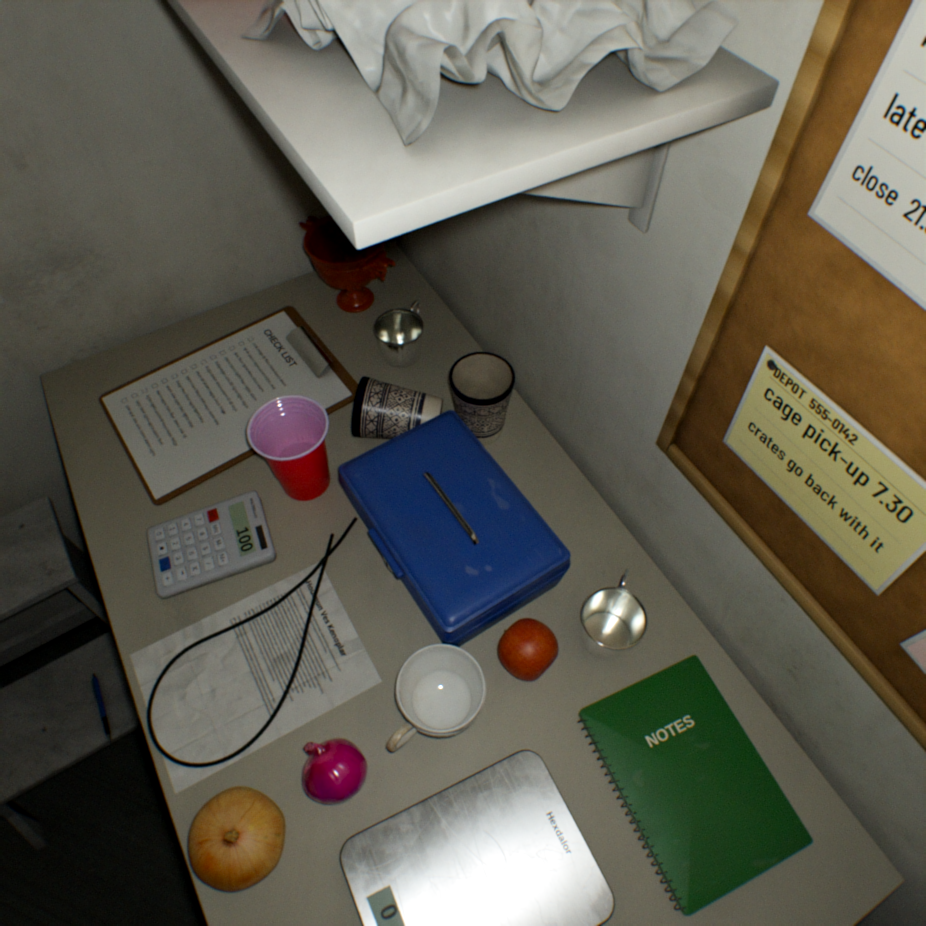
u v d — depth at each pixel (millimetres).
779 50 415
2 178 805
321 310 1075
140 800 1350
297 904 631
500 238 854
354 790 652
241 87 431
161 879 1270
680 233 568
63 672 1246
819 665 643
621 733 706
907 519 464
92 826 1321
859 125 377
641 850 655
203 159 919
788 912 622
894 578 497
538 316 853
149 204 926
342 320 1063
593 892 620
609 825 668
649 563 828
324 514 869
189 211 964
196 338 1044
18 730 1186
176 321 1089
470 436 836
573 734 717
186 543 828
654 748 697
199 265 1036
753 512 619
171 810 677
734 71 429
